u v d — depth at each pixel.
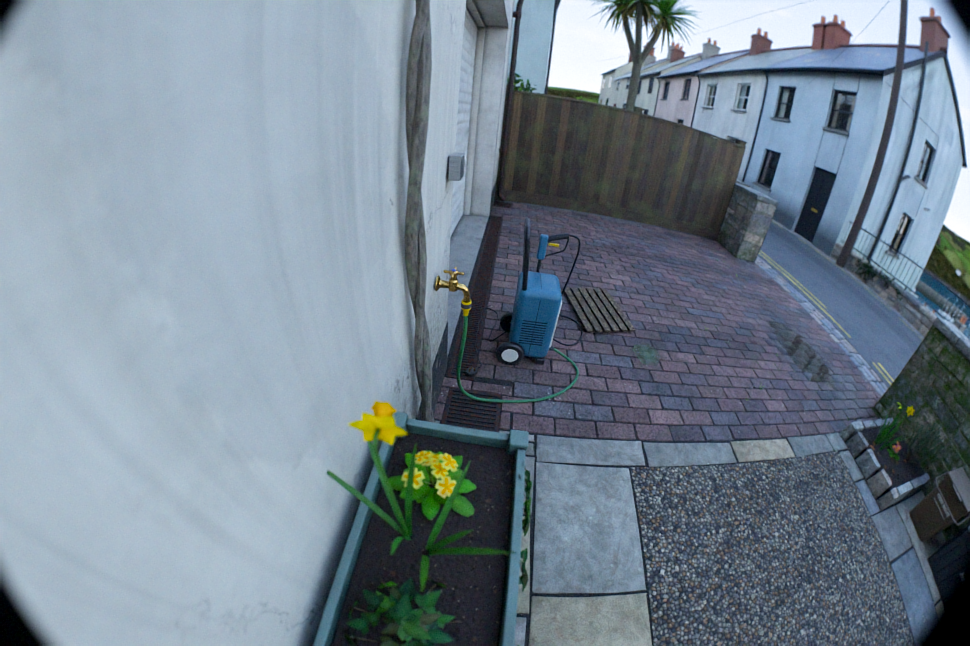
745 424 1.445
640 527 1.029
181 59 0.123
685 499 1.114
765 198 3.248
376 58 0.397
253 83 0.198
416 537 0.481
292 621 0.287
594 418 1.498
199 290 0.195
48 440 0.068
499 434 0.662
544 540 0.998
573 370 1.776
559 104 3.626
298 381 0.356
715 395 1.637
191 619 0.133
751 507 1.029
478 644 0.334
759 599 0.671
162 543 0.135
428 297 1.065
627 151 3.826
